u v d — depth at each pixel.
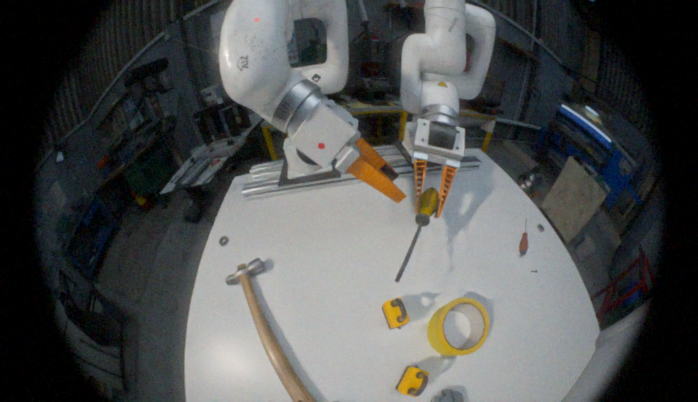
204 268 0.342
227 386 0.161
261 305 0.292
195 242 1.297
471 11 0.169
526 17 0.767
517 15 0.811
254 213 0.469
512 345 0.178
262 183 0.502
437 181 0.524
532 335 0.173
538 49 1.084
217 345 0.219
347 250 0.378
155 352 0.494
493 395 0.119
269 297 0.305
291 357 0.225
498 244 0.346
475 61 0.281
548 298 0.212
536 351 0.143
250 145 2.081
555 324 0.160
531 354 0.144
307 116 0.179
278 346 0.225
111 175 1.005
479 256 0.334
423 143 0.271
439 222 0.413
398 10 1.146
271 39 0.113
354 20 1.233
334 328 0.265
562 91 1.539
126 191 1.834
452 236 0.381
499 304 0.248
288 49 1.334
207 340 0.221
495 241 0.354
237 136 1.115
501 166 1.906
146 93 0.627
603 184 0.421
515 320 0.212
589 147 0.804
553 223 1.065
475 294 0.276
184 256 1.181
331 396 0.176
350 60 1.214
